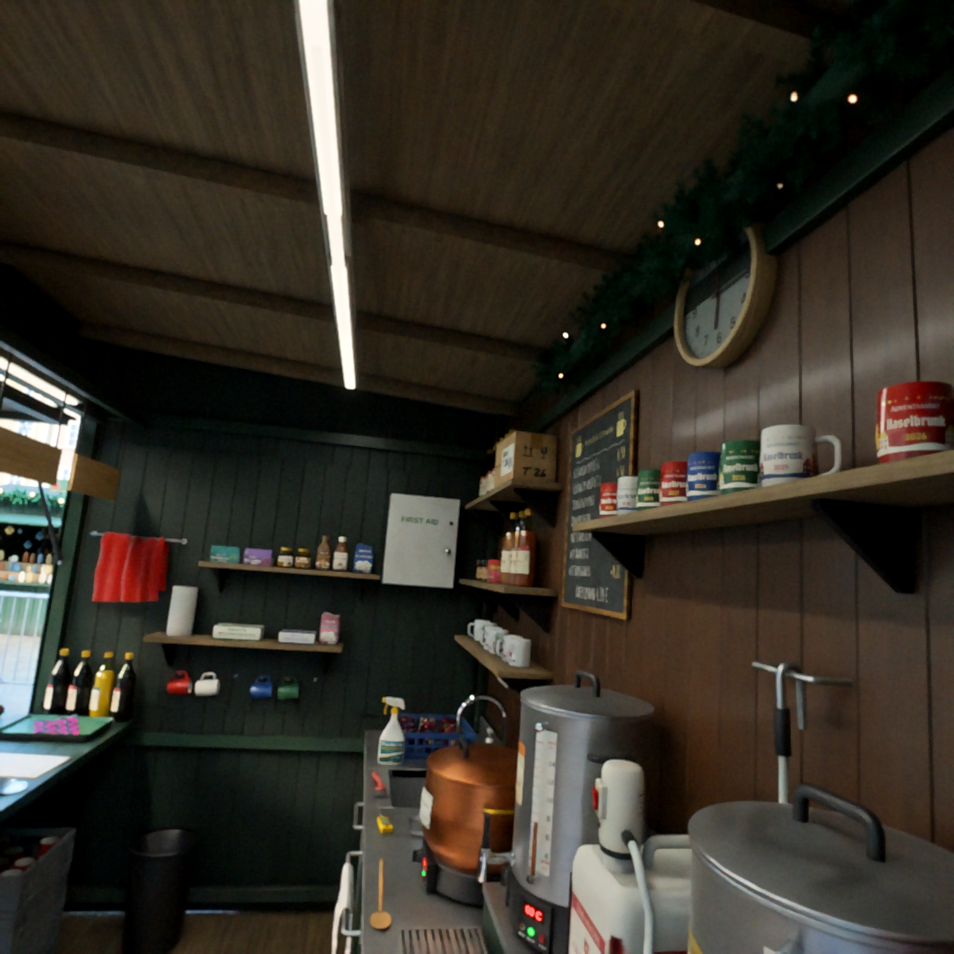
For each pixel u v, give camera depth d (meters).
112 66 1.201
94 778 2.780
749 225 1.076
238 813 2.871
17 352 1.905
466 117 1.217
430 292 2.010
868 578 0.815
